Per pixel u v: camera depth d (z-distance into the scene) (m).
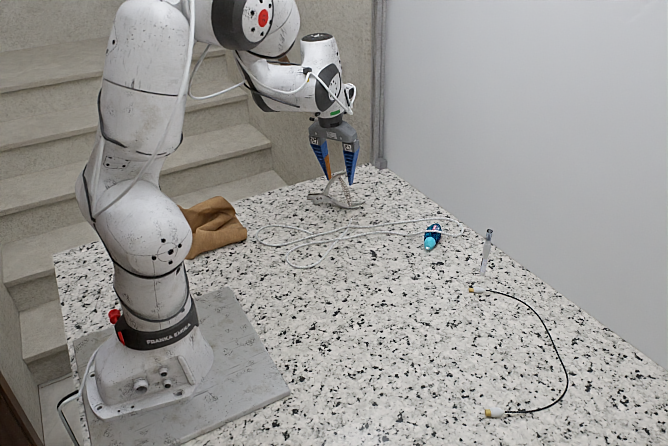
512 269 1.193
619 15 0.831
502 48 1.064
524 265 1.196
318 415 0.889
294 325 1.066
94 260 1.265
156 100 0.680
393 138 1.530
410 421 0.875
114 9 3.142
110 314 0.896
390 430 0.862
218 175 2.651
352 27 1.676
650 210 0.882
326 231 1.338
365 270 1.205
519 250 1.196
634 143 0.872
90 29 3.132
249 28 0.698
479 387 0.928
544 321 1.056
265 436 0.859
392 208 1.419
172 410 0.889
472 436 0.849
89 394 0.910
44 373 2.069
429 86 1.310
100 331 1.048
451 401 0.905
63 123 2.524
